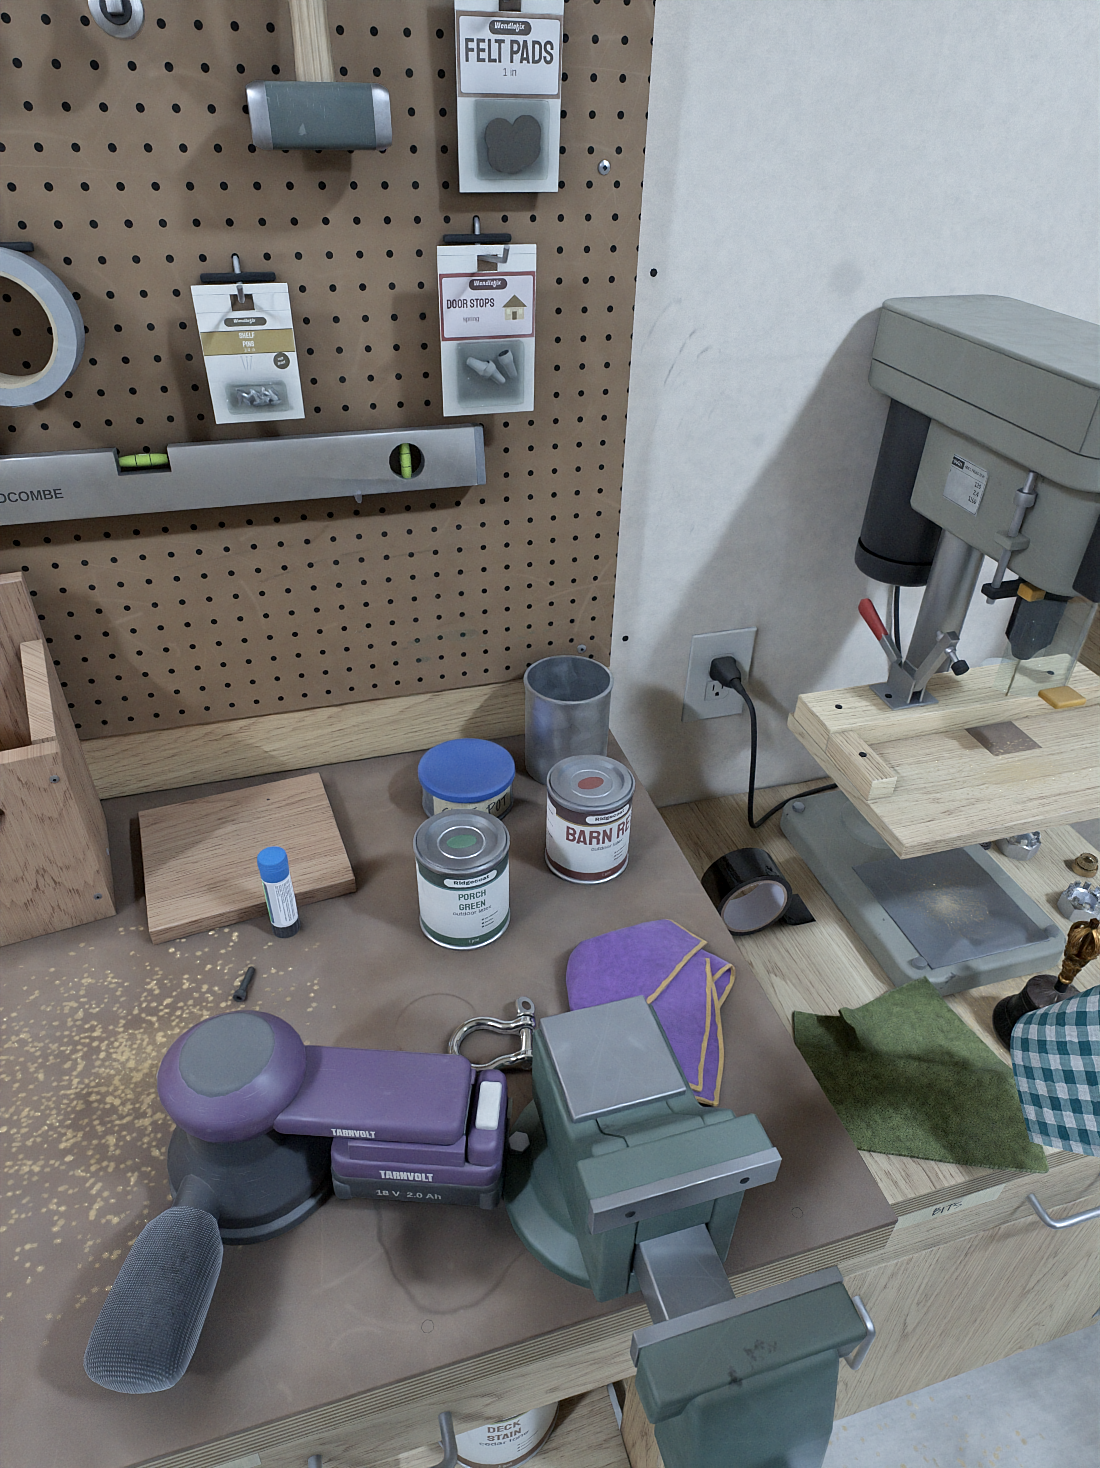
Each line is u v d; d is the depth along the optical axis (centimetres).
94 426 81.2
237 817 98.5
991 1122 93.5
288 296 77.2
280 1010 81.2
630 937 84.2
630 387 96.3
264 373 80.1
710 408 100.2
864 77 85.9
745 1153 53.9
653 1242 56.4
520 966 85.7
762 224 90.8
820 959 110.5
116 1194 67.8
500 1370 62.7
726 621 117.3
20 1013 80.2
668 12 78.7
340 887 91.7
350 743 108.2
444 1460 68.1
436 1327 61.3
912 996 104.6
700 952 85.9
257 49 69.9
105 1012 80.5
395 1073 64.4
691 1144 54.3
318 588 95.7
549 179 78.9
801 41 82.8
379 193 77.4
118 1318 55.2
